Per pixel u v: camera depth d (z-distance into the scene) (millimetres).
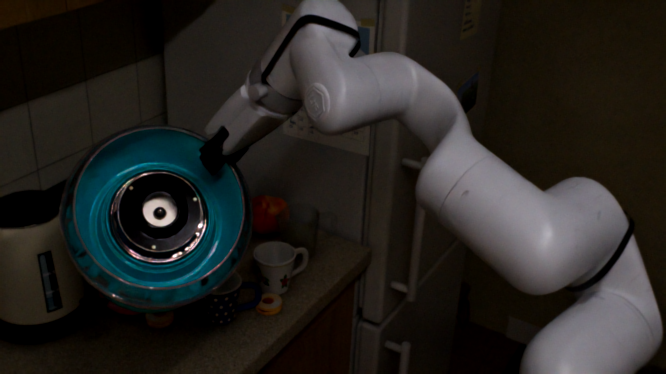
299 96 873
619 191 2393
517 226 674
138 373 1247
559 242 663
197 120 1763
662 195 2327
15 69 1449
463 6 1623
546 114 2423
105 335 1328
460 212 706
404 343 1750
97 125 1673
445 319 2169
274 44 849
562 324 701
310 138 1608
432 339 2108
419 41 1469
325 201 1653
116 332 1336
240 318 1384
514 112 2477
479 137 1980
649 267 2436
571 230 671
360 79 788
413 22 1420
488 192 694
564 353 666
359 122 799
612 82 2278
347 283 1547
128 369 1254
